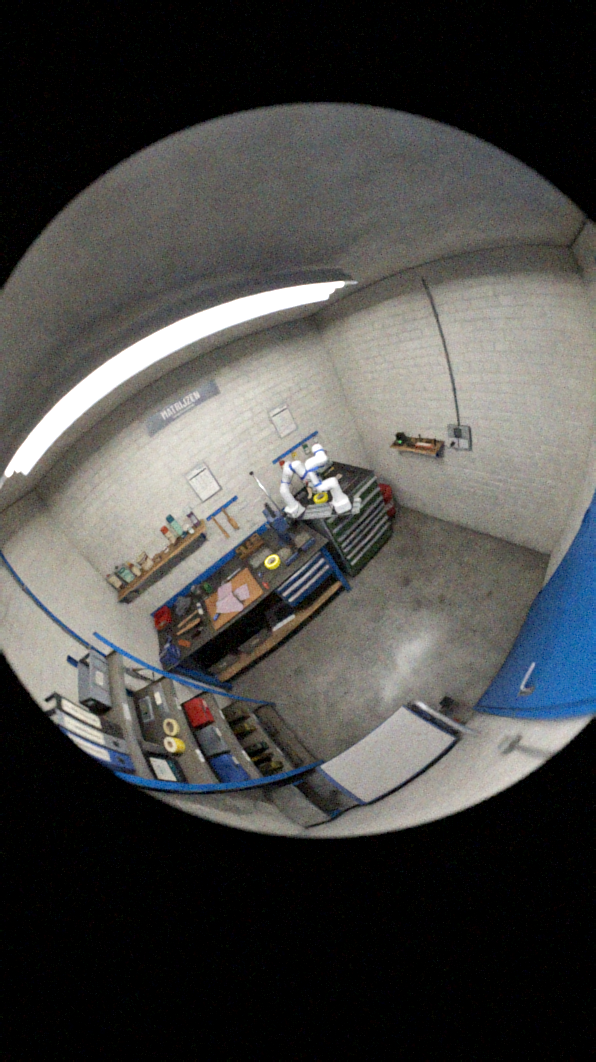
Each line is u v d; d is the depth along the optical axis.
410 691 1.101
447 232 0.486
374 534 2.332
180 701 0.852
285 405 2.103
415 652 1.390
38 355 0.167
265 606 2.139
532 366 0.908
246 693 1.420
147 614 1.502
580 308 0.388
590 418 0.685
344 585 2.130
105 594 1.107
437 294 1.108
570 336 0.563
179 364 1.373
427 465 2.202
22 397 0.190
